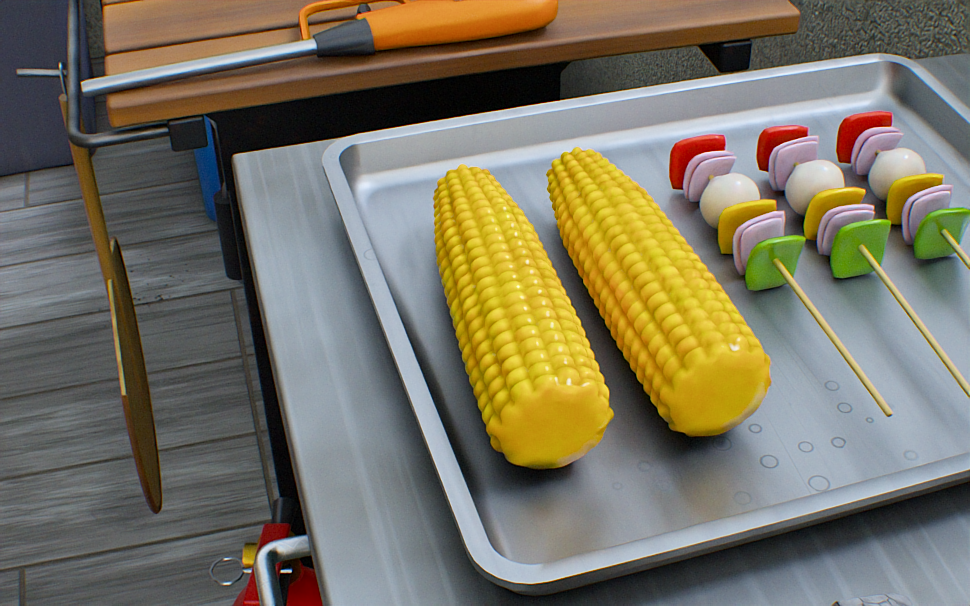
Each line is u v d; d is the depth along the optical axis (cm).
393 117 104.1
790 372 52.4
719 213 57.9
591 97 64.7
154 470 96.9
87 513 152.3
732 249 58.1
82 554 147.5
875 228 55.7
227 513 152.5
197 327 178.5
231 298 183.4
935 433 49.6
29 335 177.3
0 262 190.2
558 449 46.9
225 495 154.7
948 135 64.8
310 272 58.0
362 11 71.8
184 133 69.6
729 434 49.7
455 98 104.5
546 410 45.6
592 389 45.7
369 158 62.2
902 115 67.6
